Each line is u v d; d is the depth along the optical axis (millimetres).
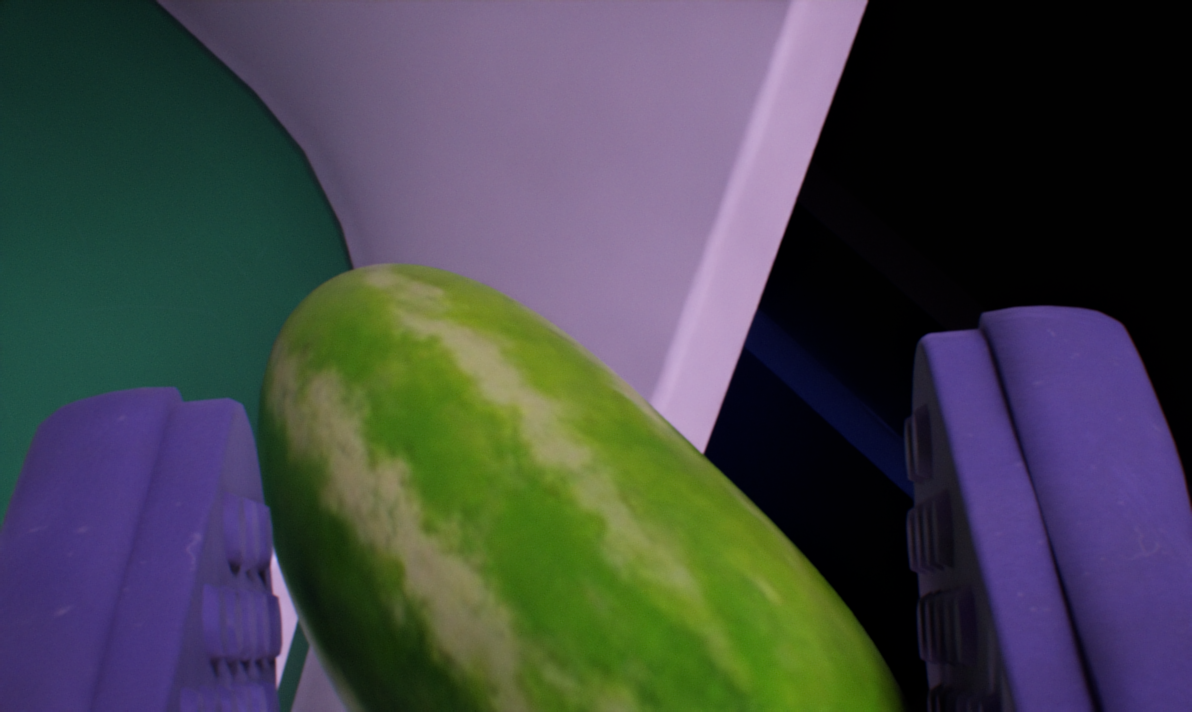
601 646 129
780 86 321
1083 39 839
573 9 333
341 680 146
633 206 336
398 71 352
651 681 127
